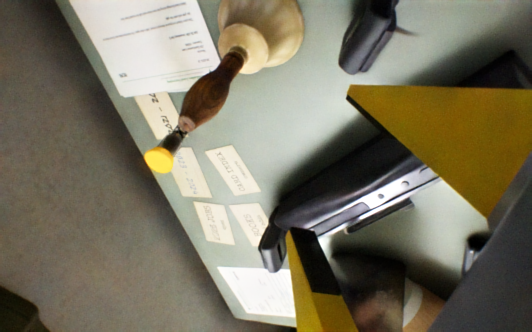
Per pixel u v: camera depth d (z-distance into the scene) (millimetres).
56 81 452
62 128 459
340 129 421
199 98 263
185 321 678
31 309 334
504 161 67
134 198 567
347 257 541
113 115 532
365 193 405
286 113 427
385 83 372
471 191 72
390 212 441
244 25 319
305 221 465
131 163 563
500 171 67
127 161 556
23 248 413
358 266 525
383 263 524
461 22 320
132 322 559
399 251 518
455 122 79
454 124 80
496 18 310
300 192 474
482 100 74
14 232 404
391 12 273
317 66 381
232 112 448
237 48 319
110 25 415
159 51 419
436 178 375
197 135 488
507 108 68
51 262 443
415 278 544
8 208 399
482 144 72
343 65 292
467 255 464
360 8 306
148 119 492
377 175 366
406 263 529
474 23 317
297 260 137
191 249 698
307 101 410
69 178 466
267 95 420
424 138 87
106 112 521
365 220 440
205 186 546
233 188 531
